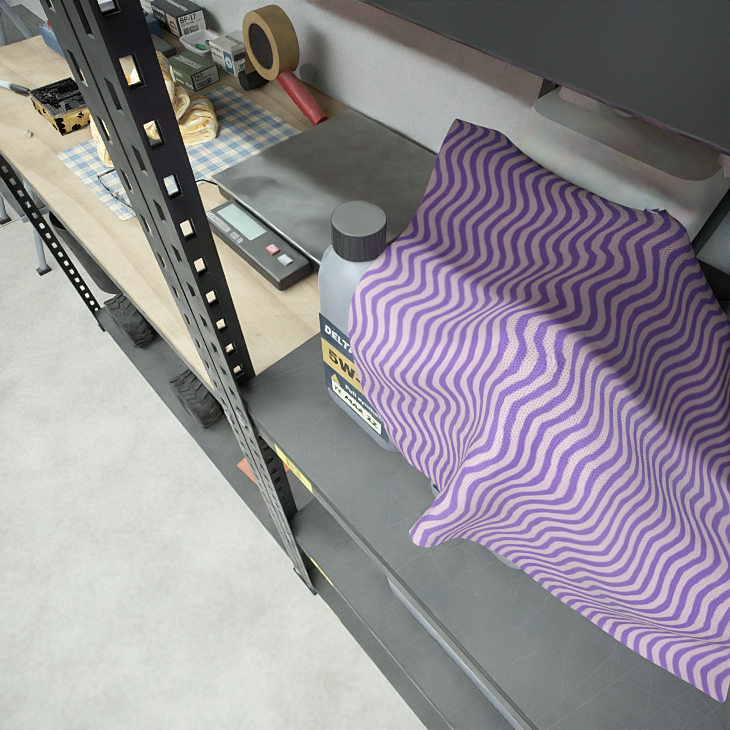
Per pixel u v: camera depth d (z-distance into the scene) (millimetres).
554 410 282
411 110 922
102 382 1705
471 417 325
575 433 286
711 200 430
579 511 302
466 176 395
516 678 390
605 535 310
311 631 1262
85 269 1859
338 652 1235
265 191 779
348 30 927
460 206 396
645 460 317
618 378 306
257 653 1236
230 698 1182
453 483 311
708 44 72
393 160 824
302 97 935
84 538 1402
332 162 822
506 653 400
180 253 352
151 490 1481
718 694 382
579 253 343
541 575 387
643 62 79
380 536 454
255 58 960
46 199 841
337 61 995
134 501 1462
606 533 309
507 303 322
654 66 79
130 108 261
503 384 286
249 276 731
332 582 868
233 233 741
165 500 1463
